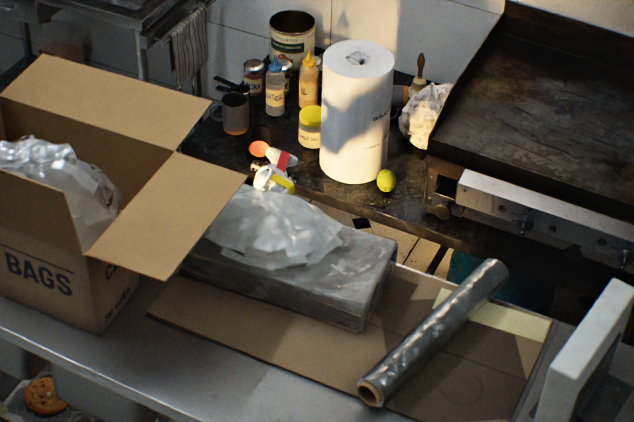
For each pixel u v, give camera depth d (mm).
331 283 1595
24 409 2280
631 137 2990
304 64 3400
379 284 1626
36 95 1753
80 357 1555
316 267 1619
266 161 3051
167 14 3647
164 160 1672
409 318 1622
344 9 3634
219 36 3972
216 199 1566
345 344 1581
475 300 1596
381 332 1600
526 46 3328
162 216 1536
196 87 4077
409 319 1620
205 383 1526
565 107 3088
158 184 1589
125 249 1484
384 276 1647
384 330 1603
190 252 1637
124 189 1759
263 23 3837
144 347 1574
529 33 3333
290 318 1617
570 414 1428
